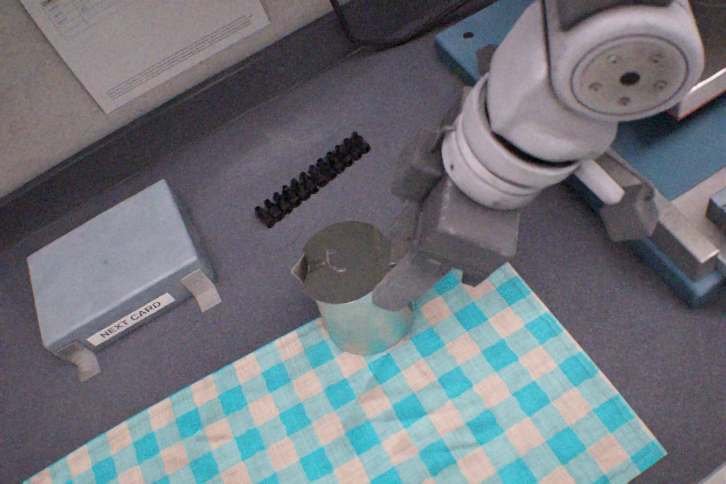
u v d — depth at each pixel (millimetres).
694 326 513
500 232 363
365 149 709
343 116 748
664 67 263
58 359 660
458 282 590
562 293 559
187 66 728
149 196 684
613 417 492
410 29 802
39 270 667
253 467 544
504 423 511
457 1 808
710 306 518
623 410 492
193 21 694
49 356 666
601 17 252
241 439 560
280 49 754
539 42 294
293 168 723
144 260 636
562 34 269
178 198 707
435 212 367
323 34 766
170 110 744
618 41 255
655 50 255
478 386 532
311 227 670
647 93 277
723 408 472
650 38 252
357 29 782
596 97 282
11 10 598
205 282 648
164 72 720
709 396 480
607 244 574
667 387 493
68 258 665
